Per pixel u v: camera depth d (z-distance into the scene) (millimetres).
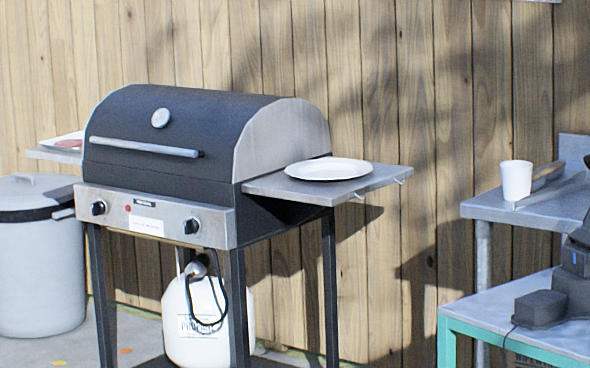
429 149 4166
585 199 3360
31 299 4967
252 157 3726
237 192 3691
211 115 3800
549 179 3588
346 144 4378
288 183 3680
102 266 4162
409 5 4090
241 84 4618
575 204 3315
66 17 5140
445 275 4236
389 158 4276
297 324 4704
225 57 4638
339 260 4510
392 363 4461
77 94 5196
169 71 4833
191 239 3768
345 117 4355
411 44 4119
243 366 3814
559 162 3633
